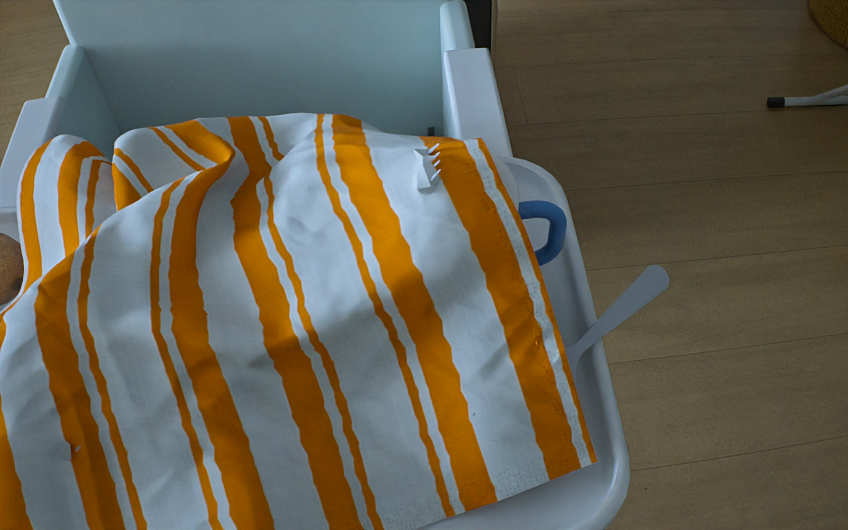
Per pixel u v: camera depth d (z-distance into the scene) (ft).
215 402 1.189
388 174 1.194
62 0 1.960
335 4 2.080
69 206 1.333
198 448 1.153
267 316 1.237
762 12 6.046
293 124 1.586
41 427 1.107
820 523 3.523
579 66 5.644
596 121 5.283
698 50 5.738
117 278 1.229
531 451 1.197
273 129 1.617
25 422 1.103
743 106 5.343
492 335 1.206
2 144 5.460
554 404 1.203
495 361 1.206
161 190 1.274
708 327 4.258
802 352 4.123
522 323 1.201
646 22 5.963
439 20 2.151
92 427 1.133
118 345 1.164
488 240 1.150
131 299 1.202
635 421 3.941
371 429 1.246
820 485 3.645
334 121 1.422
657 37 5.842
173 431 1.159
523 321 1.201
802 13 6.044
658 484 3.725
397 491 1.217
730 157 5.041
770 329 4.226
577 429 1.209
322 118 1.489
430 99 2.384
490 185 1.149
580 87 5.501
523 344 1.204
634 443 3.868
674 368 4.115
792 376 4.037
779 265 4.491
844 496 3.595
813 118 5.257
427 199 1.143
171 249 1.258
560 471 1.205
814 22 5.967
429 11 2.124
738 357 4.131
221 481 1.114
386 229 1.178
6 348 1.137
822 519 3.535
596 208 4.813
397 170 1.186
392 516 1.199
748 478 3.705
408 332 1.226
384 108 2.398
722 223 4.703
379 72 2.284
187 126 1.513
